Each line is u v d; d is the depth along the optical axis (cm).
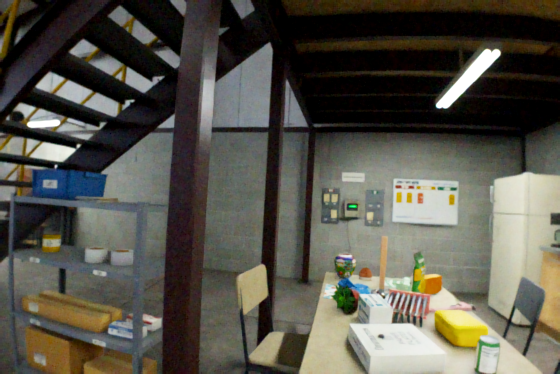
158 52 580.1
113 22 156.0
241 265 497.0
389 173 454.4
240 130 510.9
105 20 150.3
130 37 171.0
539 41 192.2
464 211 427.3
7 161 210.7
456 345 100.1
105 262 161.8
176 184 97.6
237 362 218.5
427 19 210.9
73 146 247.6
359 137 467.3
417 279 150.9
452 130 436.9
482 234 419.6
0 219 249.0
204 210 103.2
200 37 99.1
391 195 452.2
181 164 97.7
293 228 482.0
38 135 213.6
